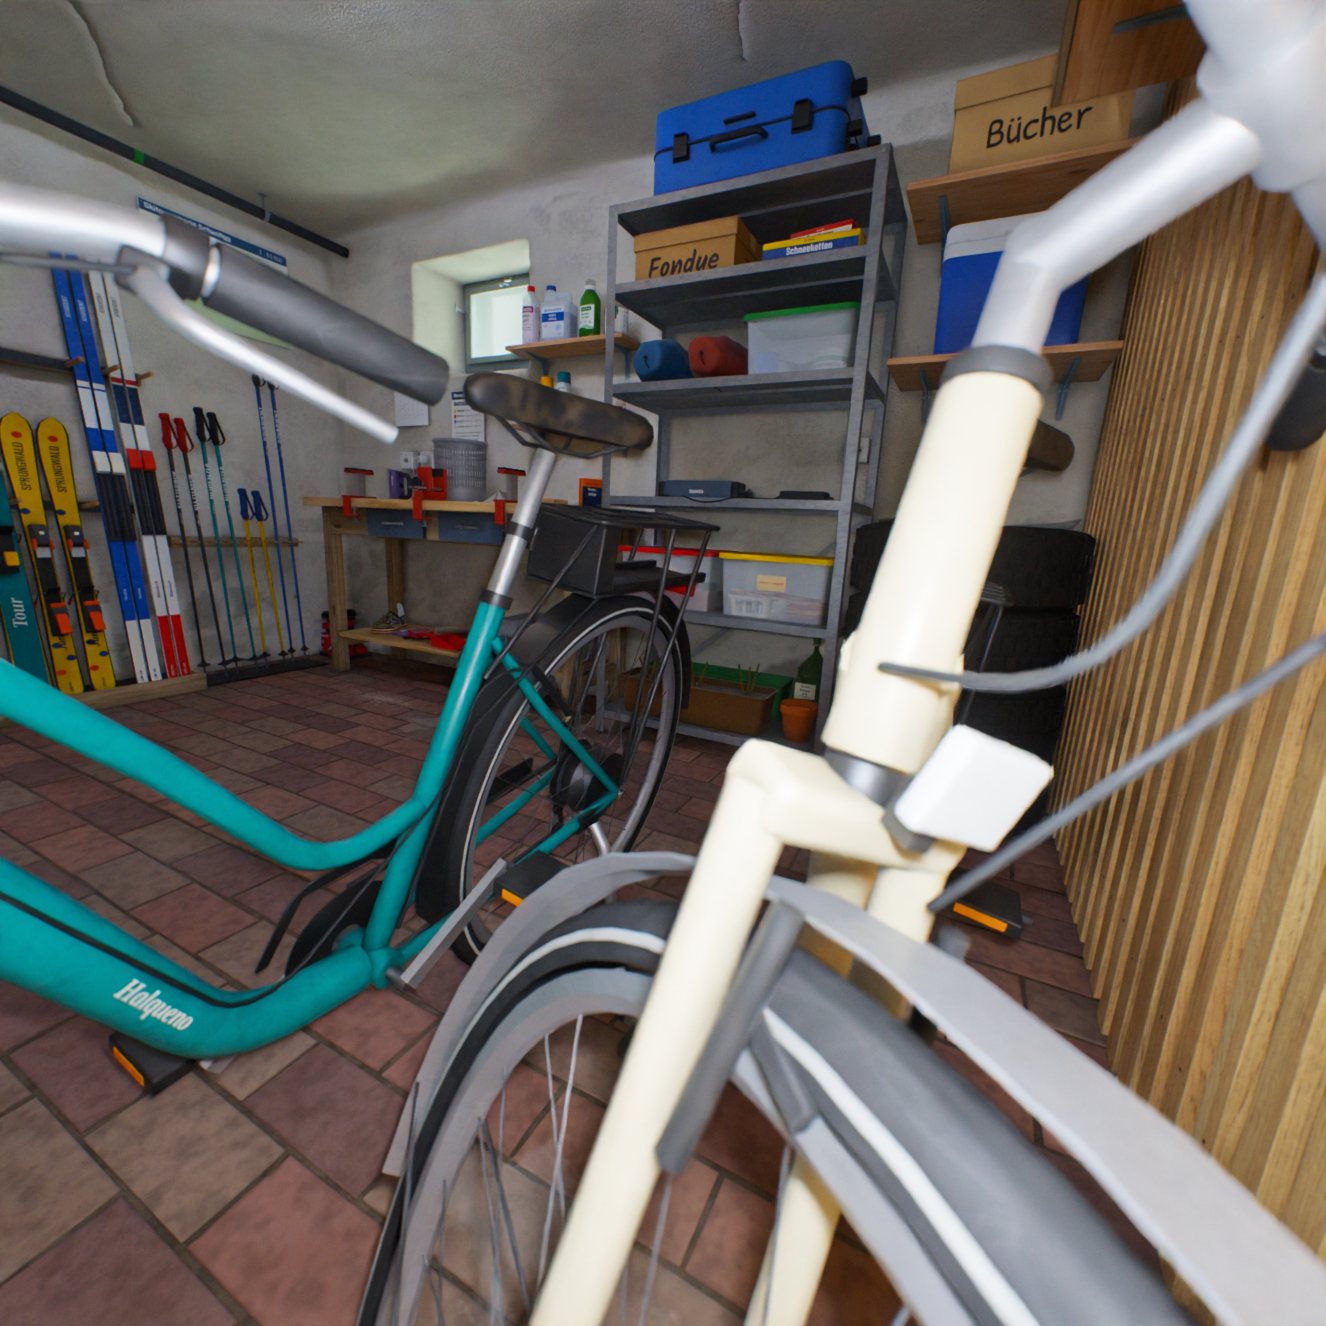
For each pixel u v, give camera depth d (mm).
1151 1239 725
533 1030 389
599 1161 201
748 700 2105
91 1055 898
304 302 303
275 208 2945
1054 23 1691
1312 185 192
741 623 2049
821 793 204
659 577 1012
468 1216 714
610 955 318
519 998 465
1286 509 649
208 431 2798
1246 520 746
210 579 2839
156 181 2590
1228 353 909
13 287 2265
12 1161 749
